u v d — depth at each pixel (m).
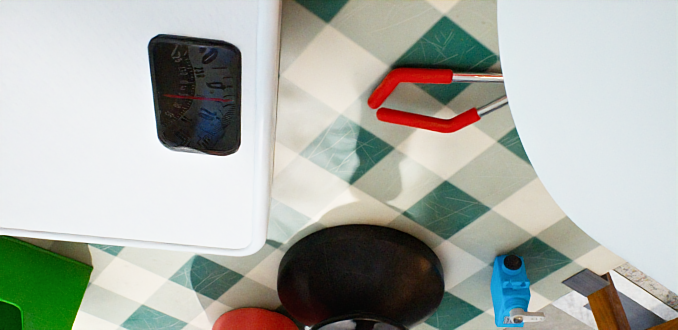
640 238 0.095
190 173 0.394
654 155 0.079
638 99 0.078
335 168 0.446
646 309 1.834
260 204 0.409
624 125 0.083
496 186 0.453
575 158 0.098
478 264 0.514
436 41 0.374
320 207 0.474
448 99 0.403
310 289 0.495
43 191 0.409
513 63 0.104
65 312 0.494
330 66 0.389
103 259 0.524
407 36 0.373
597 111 0.087
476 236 0.491
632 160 0.084
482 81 0.384
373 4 0.359
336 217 0.481
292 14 0.365
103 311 0.576
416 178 0.451
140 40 0.330
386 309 0.489
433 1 0.357
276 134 0.427
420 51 0.379
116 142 0.378
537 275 0.521
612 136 0.086
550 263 0.510
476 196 0.461
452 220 0.479
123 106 0.359
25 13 0.321
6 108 0.363
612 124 0.085
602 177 0.093
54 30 0.327
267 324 0.549
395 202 0.468
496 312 0.505
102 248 0.515
